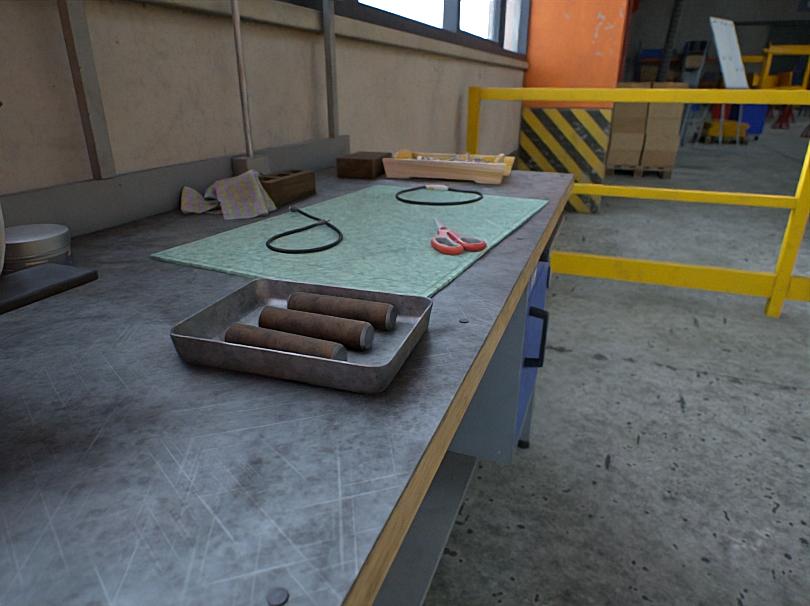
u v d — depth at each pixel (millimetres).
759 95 2464
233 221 940
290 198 1093
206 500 310
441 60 2565
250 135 1165
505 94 2847
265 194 1029
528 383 1384
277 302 577
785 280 2681
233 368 444
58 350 483
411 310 536
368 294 546
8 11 758
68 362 463
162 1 963
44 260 618
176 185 1021
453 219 942
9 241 597
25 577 261
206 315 500
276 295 579
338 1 1573
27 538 283
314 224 872
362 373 403
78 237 838
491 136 3827
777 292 2712
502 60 3669
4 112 771
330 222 919
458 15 2688
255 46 1271
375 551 284
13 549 277
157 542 282
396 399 411
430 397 414
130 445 357
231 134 1234
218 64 1164
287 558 273
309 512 302
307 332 481
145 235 851
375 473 333
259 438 365
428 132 2529
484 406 1218
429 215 970
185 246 779
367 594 281
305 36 1462
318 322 479
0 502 308
